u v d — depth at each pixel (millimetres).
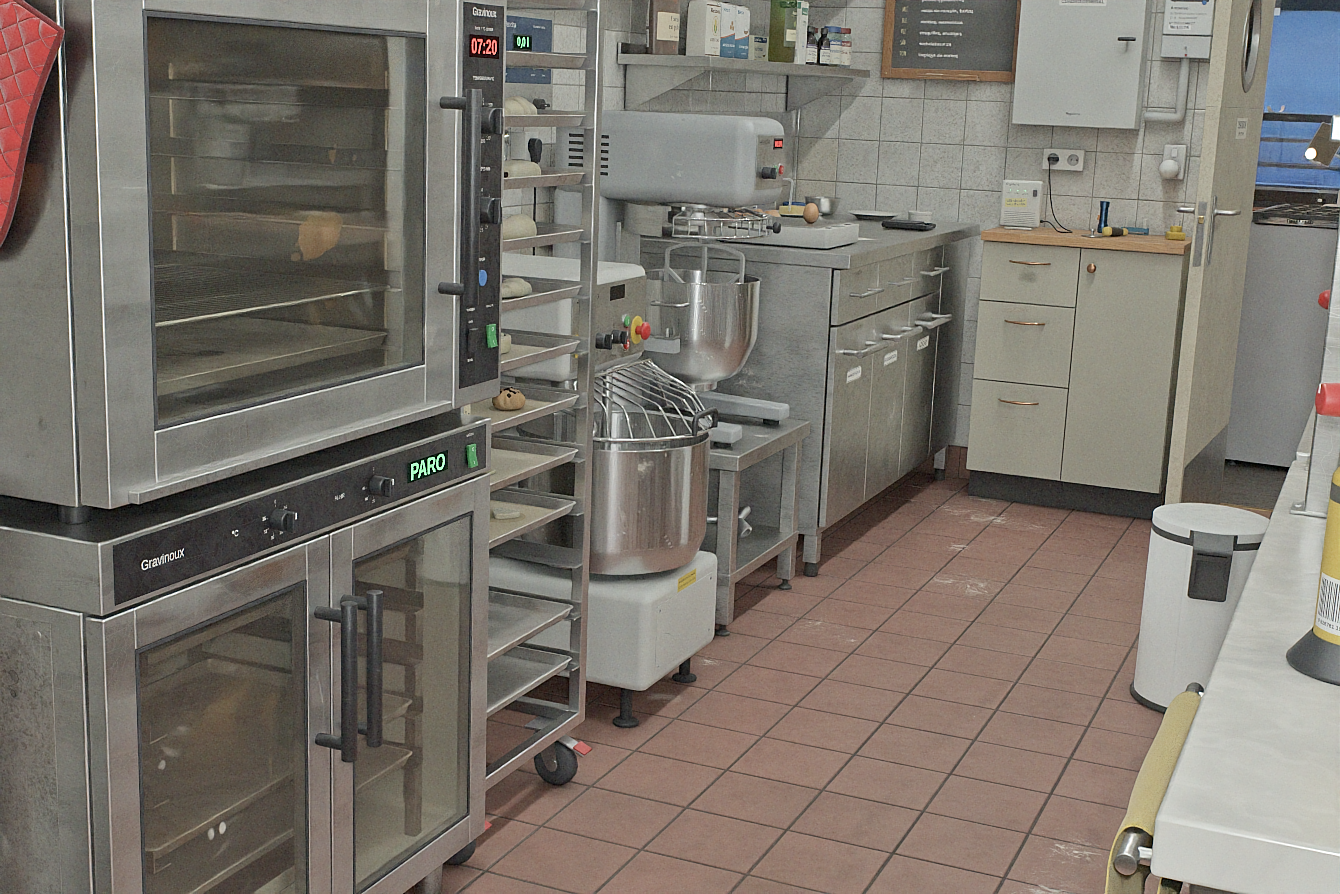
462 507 2547
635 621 3417
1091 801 3215
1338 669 1229
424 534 2456
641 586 3457
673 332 4099
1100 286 5295
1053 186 5618
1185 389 4746
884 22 5731
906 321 5100
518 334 3058
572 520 3424
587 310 3009
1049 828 3086
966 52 5646
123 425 1819
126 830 1926
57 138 1751
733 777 3260
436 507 2477
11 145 1737
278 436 2076
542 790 3166
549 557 3132
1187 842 986
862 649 4044
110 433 1802
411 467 2395
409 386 2340
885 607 4389
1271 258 6110
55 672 1890
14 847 1966
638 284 3643
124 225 1783
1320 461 1735
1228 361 5328
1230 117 4744
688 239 4672
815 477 4566
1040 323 5373
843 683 3804
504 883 2793
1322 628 1252
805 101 5810
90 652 1865
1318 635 1257
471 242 2341
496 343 2533
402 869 2512
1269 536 1651
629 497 3402
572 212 4189
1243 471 6207
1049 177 5510
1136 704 3744
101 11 1715
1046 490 5549
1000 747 3463
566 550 3114
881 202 5869
